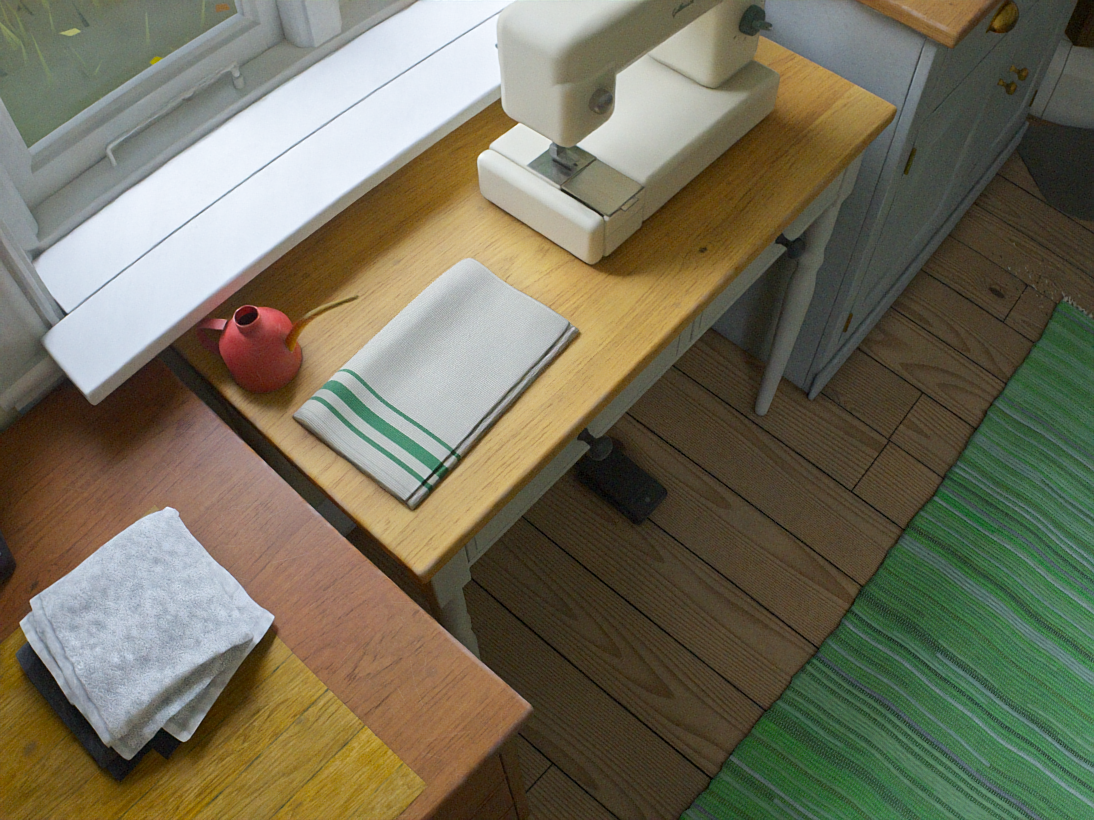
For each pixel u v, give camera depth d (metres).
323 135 0.999
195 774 0.710
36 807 0.691
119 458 0.870
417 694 0.748
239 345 0.873
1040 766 1.385
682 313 0.961
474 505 0.850
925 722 1.438
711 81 1.032
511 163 0.984
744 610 1.559
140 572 0.745
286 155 0.983
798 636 1.531
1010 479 1.671
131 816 0.690
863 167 1.316
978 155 1.828
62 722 0.731
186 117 1.003
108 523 0.833
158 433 0.884
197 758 0.717
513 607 1.572
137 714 0.694
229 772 0.712
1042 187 2.089
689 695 1.484
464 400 0.897
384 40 1.090
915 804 1.367
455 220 1.035
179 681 0.708
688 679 1.499
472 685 0.752
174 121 0.999
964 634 1.514
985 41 1.271
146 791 0.702
